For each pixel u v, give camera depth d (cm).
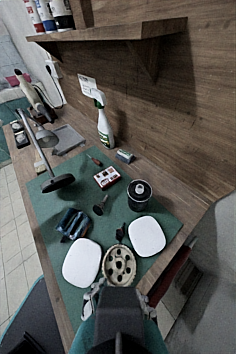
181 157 42.2
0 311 86.2
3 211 136.3
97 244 34.4
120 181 51.0
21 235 118.3
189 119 32.7
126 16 30.7
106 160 59.7
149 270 32.3
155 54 28.4
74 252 33.2
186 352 57.0
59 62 76.7
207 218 51.9
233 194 36.6
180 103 32.2
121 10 30.8
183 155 41.0
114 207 43.8
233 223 42.6
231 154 29.5
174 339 67.7
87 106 80.7
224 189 36.2
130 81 41.1
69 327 27.1
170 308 81.1
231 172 31.8
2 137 159.7
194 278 89.6
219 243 55.0
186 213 41.0
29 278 96.8
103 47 42.1
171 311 80.3
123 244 36.1
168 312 80.1
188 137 35.9
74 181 52.8
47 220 42.6
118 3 30.4
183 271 92.5
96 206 39.8
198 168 39.2
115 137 72.2
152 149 52.3
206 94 26.7
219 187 37.1
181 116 34.0
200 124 31.2
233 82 22.5
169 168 50.5
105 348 5.9
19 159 65.9
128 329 6.6
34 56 117.0
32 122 93.0
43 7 41.0
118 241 36.8
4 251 110.5
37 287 73.9
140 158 59.4
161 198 45.1
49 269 34.0
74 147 68.3
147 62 28.2
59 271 33.3
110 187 49.4
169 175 51.6
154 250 32.2
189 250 41.8
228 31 19.8
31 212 45.5
